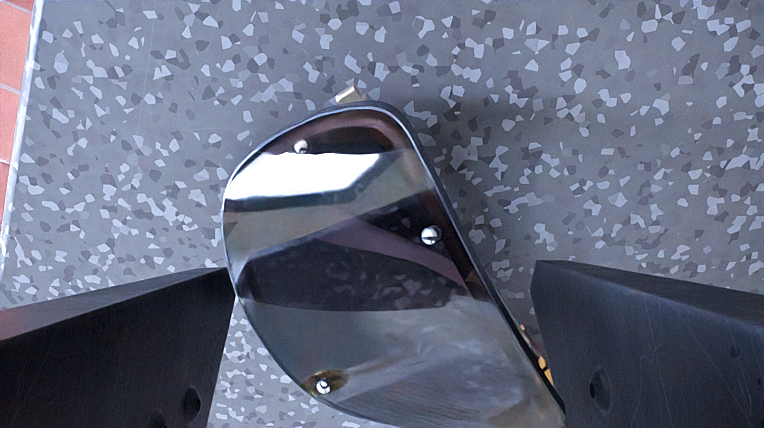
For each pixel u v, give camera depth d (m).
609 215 0.132
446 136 0.124
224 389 0.161
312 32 0.115
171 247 0.139
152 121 0.124
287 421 0.166
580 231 0.134
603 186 0.129
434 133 0.124
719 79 0.117
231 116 0.123
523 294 0.143
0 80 1.044
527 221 0.133
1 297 0.148
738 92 0.118
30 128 0.126
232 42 0.116
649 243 0.135
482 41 0.115
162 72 0.119
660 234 0.134
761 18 0.111
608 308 0.083
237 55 0.117
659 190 0.129
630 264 0.138
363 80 0.119
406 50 0.116
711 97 0.119
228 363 0.156
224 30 0.115
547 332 0.115
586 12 0.112
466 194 0.131
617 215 0.132
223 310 0.121
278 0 0.112
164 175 0.130
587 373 0.092
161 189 0.132
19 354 0.053
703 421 0.058
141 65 0.119
